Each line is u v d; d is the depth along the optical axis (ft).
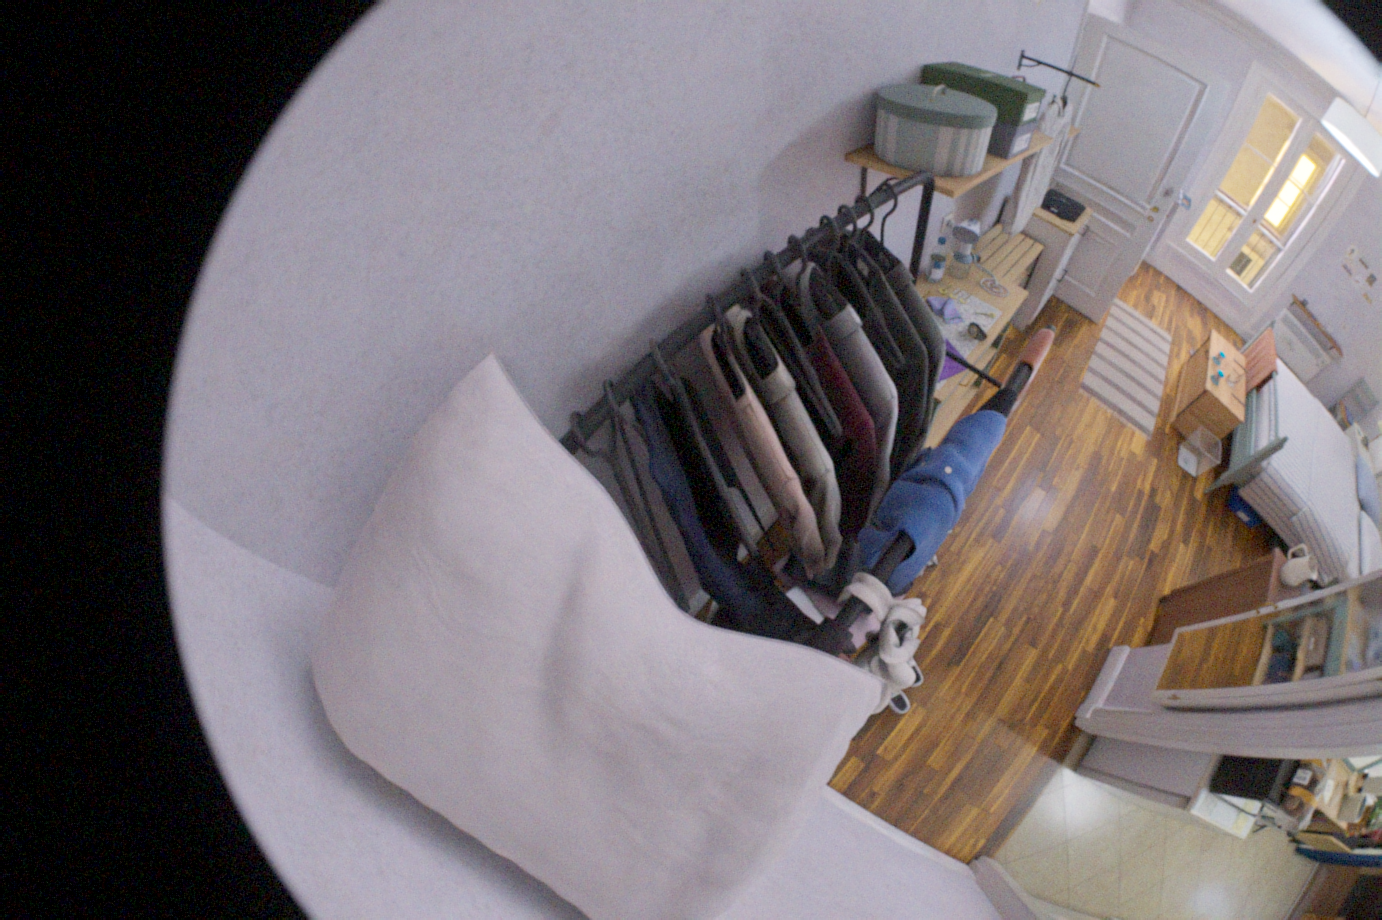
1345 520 5.010
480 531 0.759
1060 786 5.170
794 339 1.949
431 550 0.674
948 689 5.813
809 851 2.983
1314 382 8.065
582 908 0.797
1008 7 2.126
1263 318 8.443
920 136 2.232
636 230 1.819
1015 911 3.127
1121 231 6.539
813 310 2.375
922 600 6.318
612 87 1.062
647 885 0.867
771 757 1.097
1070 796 5.089
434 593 0.680
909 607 2.359
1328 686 1.531
